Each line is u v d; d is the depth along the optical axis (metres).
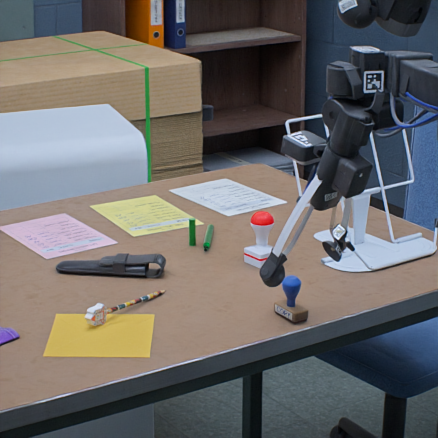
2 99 2.995
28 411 1.498
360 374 2.270
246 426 2.744
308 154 1.645
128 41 3.616
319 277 1.939
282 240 1.652
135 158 2.503
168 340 1.696
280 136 4.588
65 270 1.946
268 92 4.604
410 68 1.516
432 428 2.929
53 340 1.690
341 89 1.571
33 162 2.430
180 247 2.080
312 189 1.625
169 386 1.671
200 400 3.093
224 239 2.121
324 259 1.996
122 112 3.198
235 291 1.880
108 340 1.690
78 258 2.024
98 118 2.670
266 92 4.615
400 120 1.607
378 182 4.468
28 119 2.667
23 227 2.178
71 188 2.473
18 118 2.677
